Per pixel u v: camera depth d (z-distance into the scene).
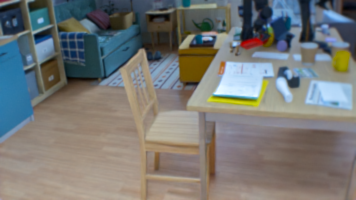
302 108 1.422
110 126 3.115
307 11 1.956
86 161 2.622
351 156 2.221
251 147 2.522
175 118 2.123
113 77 4.314
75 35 4.022
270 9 1.858
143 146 1.968
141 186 2.088
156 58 4.753
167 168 2.418
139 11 5.582
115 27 4.793
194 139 1.867
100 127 3.119
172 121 2.092
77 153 2.745
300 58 2.003
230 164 2.363
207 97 1.647
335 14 3.130
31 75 3.715
